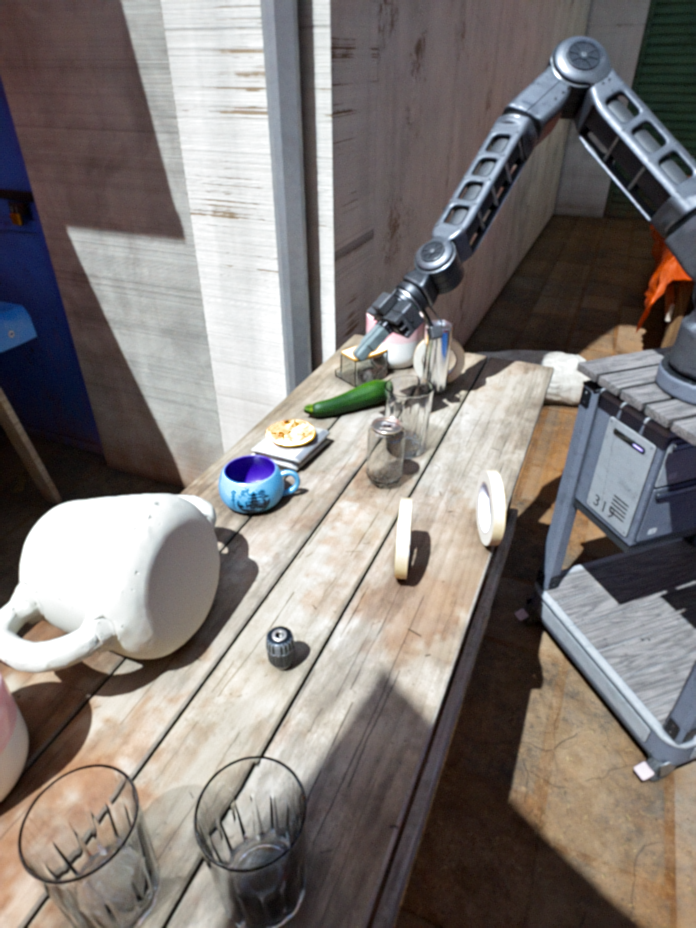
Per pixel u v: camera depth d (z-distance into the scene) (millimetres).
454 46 2167
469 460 1139
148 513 691
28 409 2619
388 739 674
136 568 658
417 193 2148
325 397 1350
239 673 746
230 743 670
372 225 1824
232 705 709
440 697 719
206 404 2092
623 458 1327
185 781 635
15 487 2384
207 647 779
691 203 1116
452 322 3128
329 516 1000
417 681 736
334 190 1536
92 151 1747
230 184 1629
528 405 1318
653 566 1781
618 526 1384
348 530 971
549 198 5870
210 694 721
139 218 1803
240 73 1467
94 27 1553
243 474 1062
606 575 1751
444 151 2337
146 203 1766
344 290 1736
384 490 1060
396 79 1747
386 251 1986
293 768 647
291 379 1776
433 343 1287
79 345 2193
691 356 1175
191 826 598
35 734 680
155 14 1475
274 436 1116
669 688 1437
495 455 1153
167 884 556
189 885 566
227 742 671
